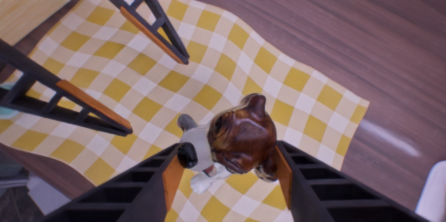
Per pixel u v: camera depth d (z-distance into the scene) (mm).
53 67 309
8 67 308
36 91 301
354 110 305
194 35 322
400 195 286
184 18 327
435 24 336
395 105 310
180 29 324
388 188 287
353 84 314
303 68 314
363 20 334
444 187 287
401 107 309
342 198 70
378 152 296
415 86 316
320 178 82
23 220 1187
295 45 324
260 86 308
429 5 342
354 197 69
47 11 314
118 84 305
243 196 281
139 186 72
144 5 330
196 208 277
